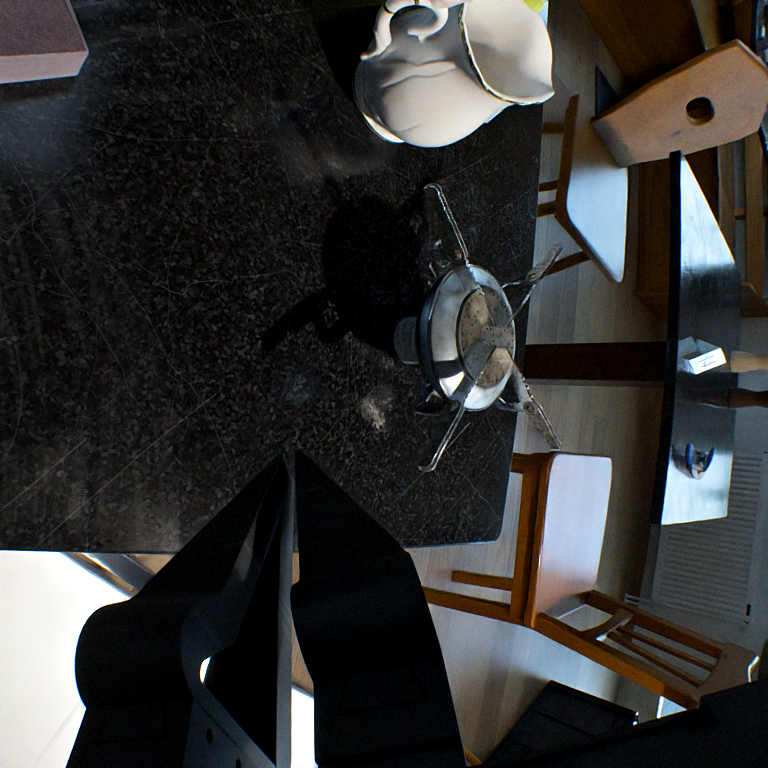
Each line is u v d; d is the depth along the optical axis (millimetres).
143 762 64
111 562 791
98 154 210
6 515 190
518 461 1194
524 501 1165
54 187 198
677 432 844
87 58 202
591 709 2013
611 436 2559
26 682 298
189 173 241
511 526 1894
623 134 1290
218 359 258
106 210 215
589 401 2343
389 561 79
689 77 1083
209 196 250
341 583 76
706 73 1065
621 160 1385
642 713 2820
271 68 269
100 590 334
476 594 1757
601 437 2463
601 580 2588
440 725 62
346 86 308
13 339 191
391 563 78
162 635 73
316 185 295
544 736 1940
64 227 203
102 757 65
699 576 2596
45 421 201
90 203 209
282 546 126
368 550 92
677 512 877
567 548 1215
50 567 311
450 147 381
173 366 241
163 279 236
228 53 250
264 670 106
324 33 293
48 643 308
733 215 2780
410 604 71
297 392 292
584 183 1237
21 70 177
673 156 878
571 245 2185
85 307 211
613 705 2001
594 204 1280
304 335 294
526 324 461
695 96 1129
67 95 198
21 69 176
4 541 189
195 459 251
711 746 53
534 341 1962
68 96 198
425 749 60
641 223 2812
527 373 1376
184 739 66
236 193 260
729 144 2765
